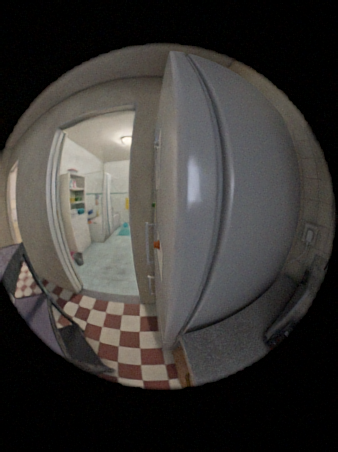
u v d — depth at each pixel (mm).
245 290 163
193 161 87
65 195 1408
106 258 1807
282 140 92
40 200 544
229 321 150
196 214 98
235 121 79
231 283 137
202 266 114
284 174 110
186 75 50
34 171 447
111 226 2706
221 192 110
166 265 159
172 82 64
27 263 181
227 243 112
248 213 108
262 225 119
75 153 1671
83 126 1080
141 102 510
